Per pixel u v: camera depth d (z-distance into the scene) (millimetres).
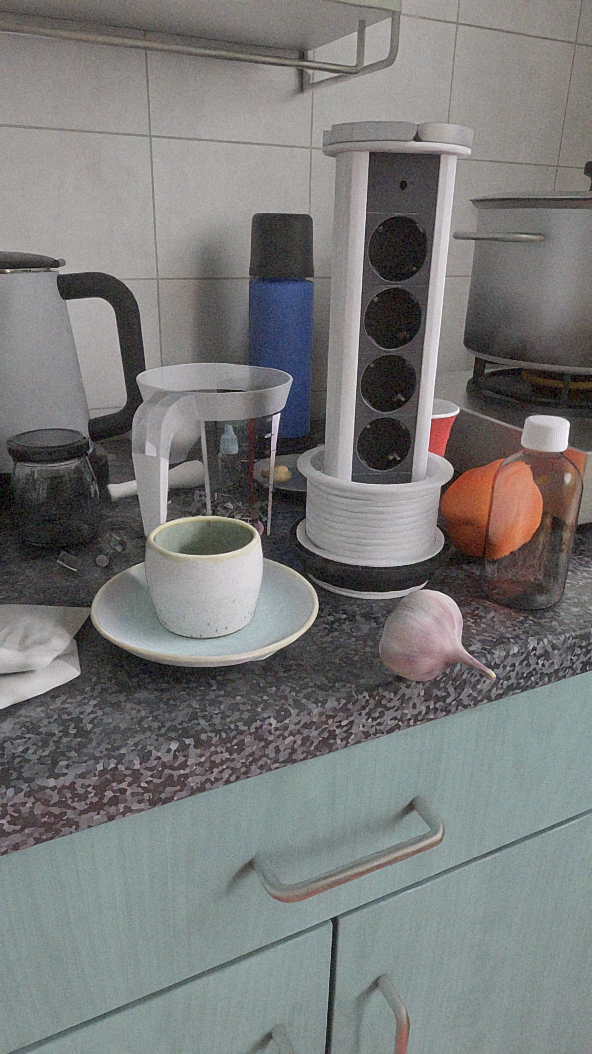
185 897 437
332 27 728
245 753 402
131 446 876
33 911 390
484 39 924
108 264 827
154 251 843
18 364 652
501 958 635
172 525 484
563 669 503
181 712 404
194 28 745
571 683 530
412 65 896
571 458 602
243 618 462
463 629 494
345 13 679
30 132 748
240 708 408
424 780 496
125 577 510
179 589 437
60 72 740
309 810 457
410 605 421
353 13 678
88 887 401
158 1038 473
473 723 497
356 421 503
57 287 676
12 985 402
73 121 761
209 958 466
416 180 448
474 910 586
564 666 502
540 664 489
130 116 782
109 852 398
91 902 406
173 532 488
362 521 506
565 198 632
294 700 416
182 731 389
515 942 636
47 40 726
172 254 853
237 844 439
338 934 518
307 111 861
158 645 449
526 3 931
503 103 968
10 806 348
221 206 858
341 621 500
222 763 397
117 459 827
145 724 393
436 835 468
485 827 550
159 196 824
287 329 817
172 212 836
